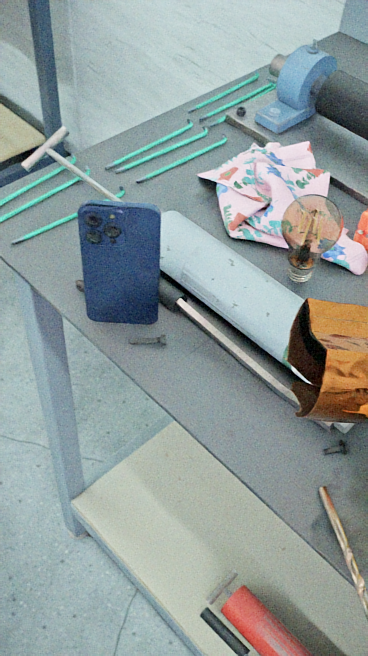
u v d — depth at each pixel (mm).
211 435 574
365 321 493
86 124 1915
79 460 1182
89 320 655
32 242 725
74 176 807
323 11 1152
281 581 1173
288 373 624
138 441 1391
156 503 1258
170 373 617
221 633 1092
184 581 1164
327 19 1154
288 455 565
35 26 1667
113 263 591
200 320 635
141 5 1486
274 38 1259
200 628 1114
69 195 782
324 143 860
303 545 1219
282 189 736
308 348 531
